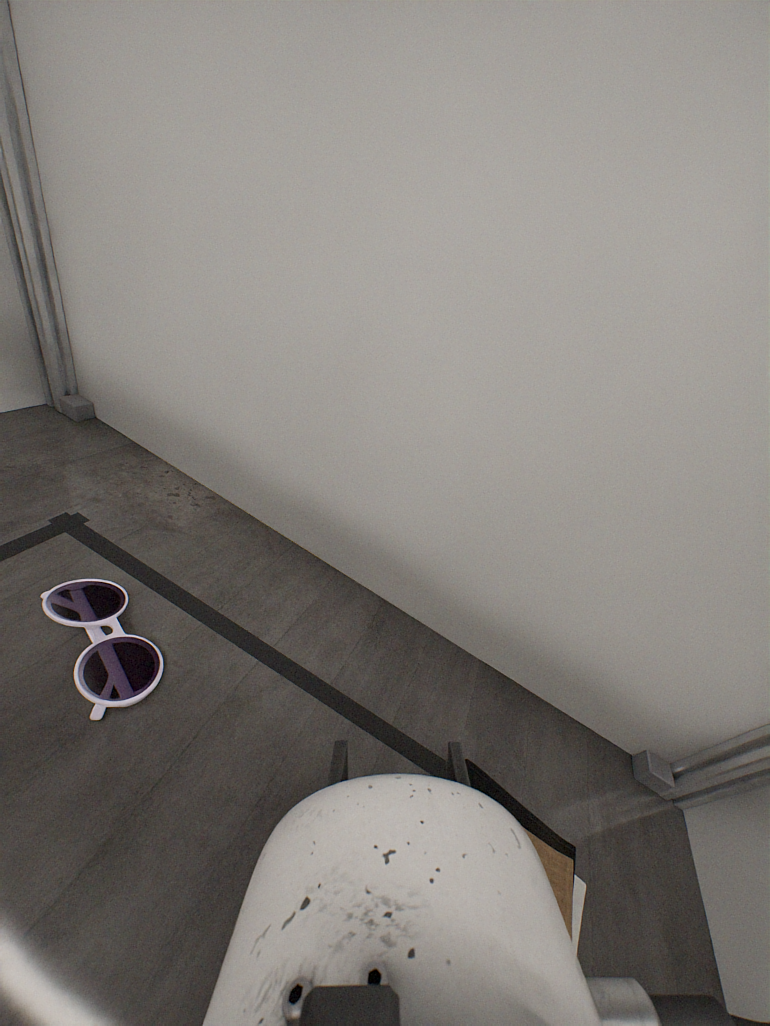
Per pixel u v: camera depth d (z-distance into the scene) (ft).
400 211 0.922
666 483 0.969
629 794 1.342
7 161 1.216
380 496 1.363
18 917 0.712
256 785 0.987
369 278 1.024
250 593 1.409
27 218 1.326
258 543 1.604
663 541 1.040
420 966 0.195
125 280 1.365
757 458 0.869
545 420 1.015
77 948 0.710
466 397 1.071
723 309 0.775
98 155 1.175
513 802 1.166
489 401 1.051
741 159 0.675
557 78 0.717
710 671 1.167
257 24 0.862
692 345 0.821
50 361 1.621
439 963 0.197
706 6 0.615
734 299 0.762
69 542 1.308
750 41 0.614
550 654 1.392
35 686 0.979
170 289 1.304
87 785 0.877
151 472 1.693
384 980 0.184
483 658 1.545
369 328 1.089
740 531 0.953
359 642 1.417
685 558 1.038
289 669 1.246
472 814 0.287
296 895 0.238
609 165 0.744
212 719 1.063
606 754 1.432
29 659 1.018
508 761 1.276
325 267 1.058
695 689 1.218
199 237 1.168
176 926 0.770
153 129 1.068
